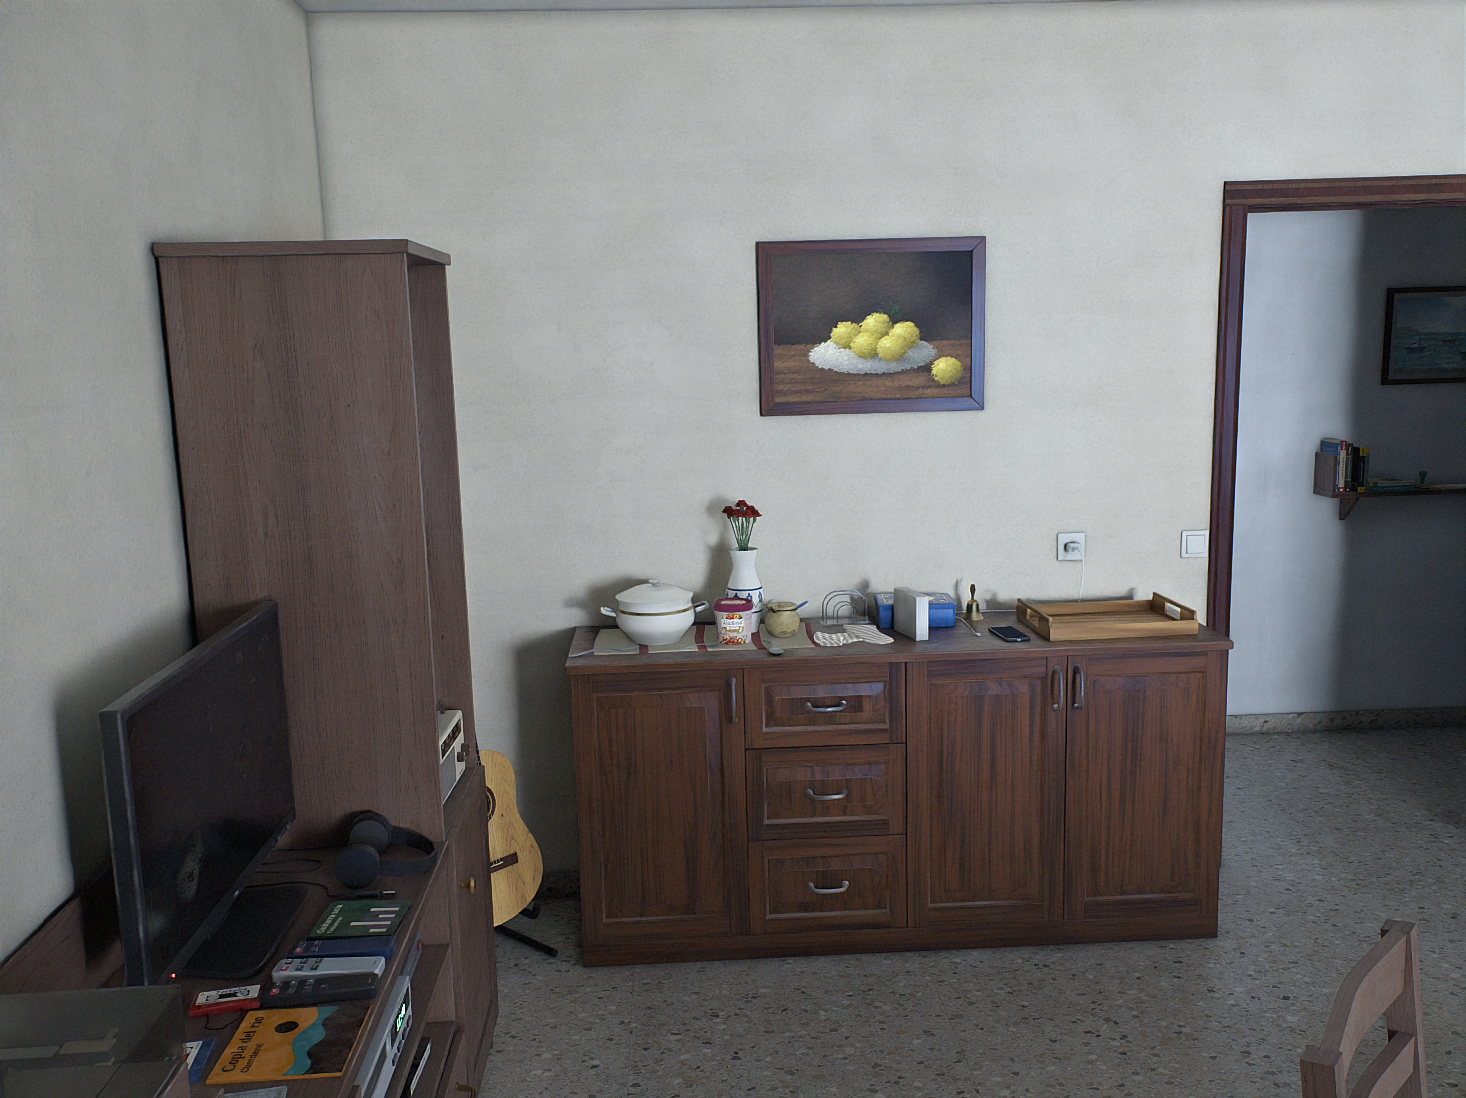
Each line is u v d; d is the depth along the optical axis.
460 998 2.690
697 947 3.576
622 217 3.690
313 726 2.563
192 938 2.020
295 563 2.507
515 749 3.937
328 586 2.518
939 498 3.875
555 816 3.979
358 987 2.001
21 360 1.919
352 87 3.594
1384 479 5.206
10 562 1.866
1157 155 3.740
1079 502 3.899
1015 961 3.544
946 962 3.547
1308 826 4.431
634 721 3.458
